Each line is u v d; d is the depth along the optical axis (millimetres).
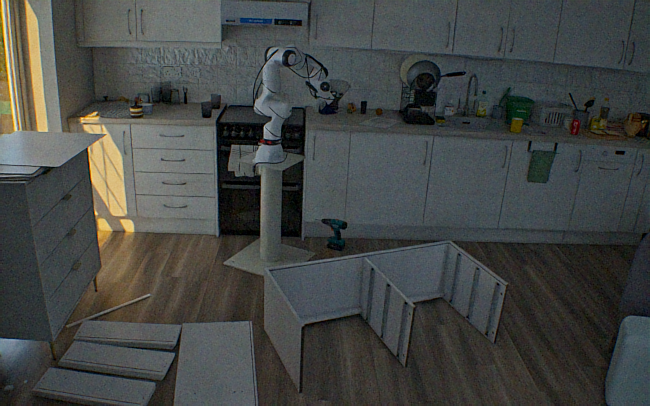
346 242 4225
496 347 3061
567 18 3896
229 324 3114
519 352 3023
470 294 3243
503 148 3995
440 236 4330
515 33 3930
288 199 4094
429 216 4182
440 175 4057
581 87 4418
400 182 4066
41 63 3488
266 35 4169
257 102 3468
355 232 4285
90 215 3144
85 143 2796
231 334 3027
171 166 3943
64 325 3002
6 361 2660
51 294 2605
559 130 4178
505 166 4051
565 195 4163
